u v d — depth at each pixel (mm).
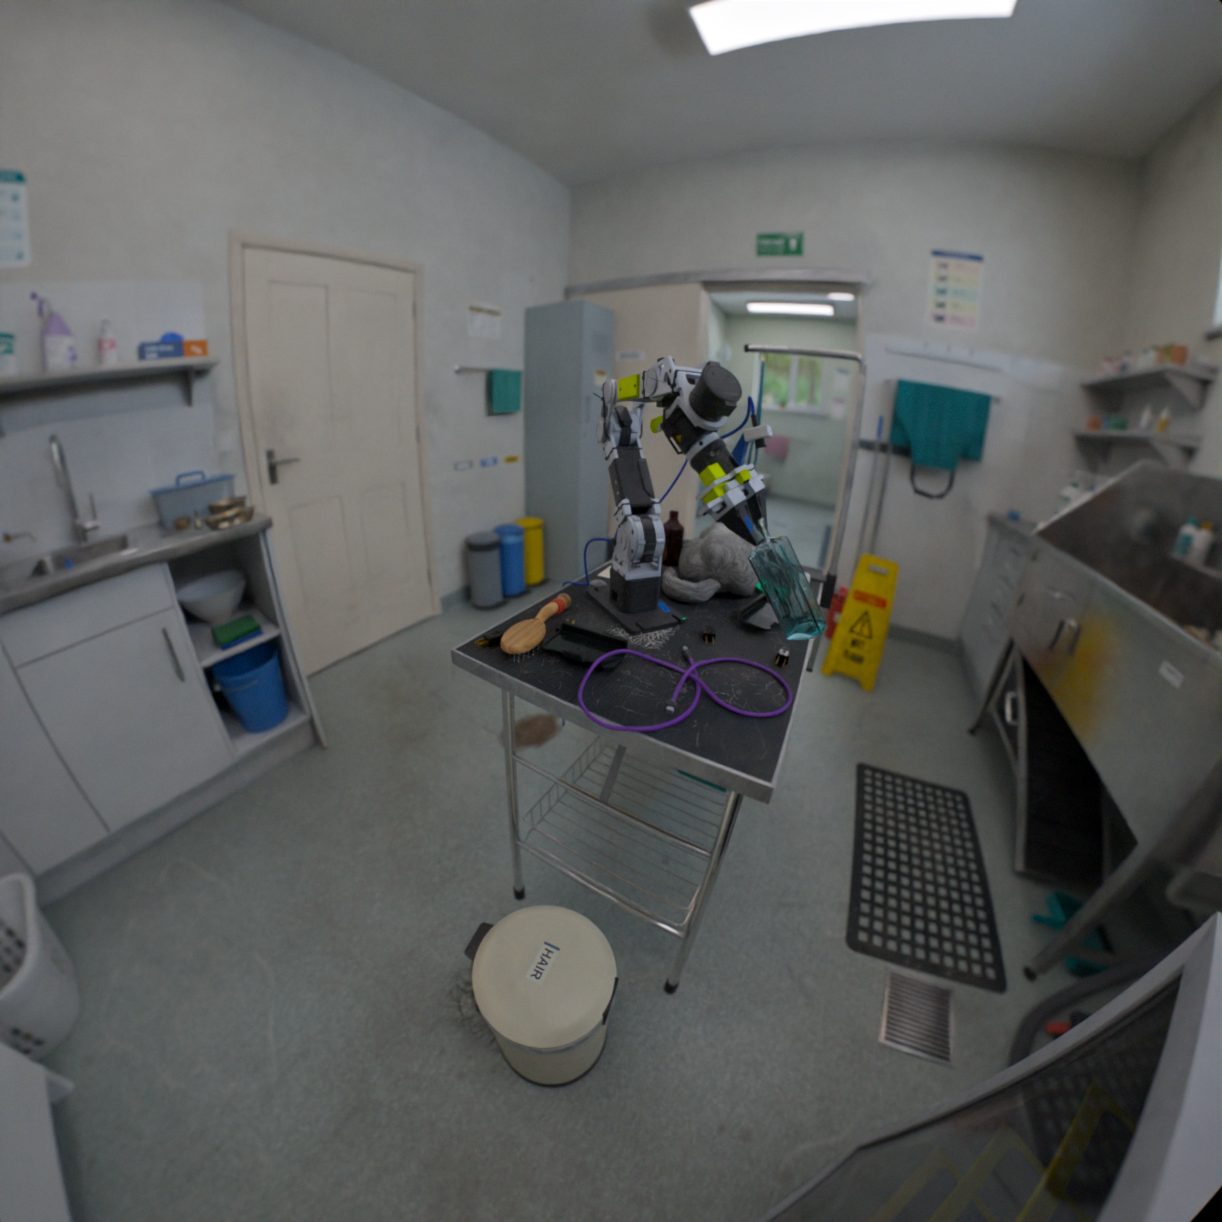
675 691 611
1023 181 1214
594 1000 531
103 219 718
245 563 1362
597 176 2412
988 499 1871
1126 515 1002
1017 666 1287
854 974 782
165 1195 270
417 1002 744
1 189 443
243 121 938
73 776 696
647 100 1580
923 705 1783
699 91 1470
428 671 2035
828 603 1071
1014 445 1704
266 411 1458
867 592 1919
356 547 2020
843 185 1738
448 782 1407
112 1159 274
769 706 592
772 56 1160
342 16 889
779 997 765
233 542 1416
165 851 922
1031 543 1262
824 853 1133
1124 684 637
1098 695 728
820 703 1849
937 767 1404
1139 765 530
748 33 1020
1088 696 769
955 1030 598
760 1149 484
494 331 2434
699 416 553
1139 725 559
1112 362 1263
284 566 1697
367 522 2052
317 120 1155
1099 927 674
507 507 2957
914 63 970
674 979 774
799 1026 695
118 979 564
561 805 1350
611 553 3383
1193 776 387
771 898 1017
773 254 2105
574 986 545
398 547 2256
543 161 2210
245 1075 506
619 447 821
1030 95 863
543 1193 433
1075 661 863
